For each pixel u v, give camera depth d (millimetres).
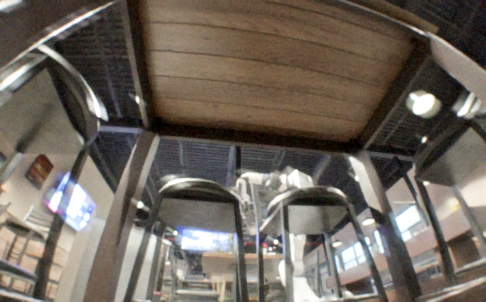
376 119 866
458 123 568
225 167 7424
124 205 603
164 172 7574
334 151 974
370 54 676
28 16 174
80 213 5294
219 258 1670
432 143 643
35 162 3679
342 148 999
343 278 2890
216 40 645
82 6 272
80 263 1316
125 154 6789
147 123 806
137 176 678
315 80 768
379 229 745
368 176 858
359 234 815
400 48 648
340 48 666
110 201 7529
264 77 758
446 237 1445
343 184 8543
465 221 1293
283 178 2000
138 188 671
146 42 630
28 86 390
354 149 971
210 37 636
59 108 453
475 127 514
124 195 625
